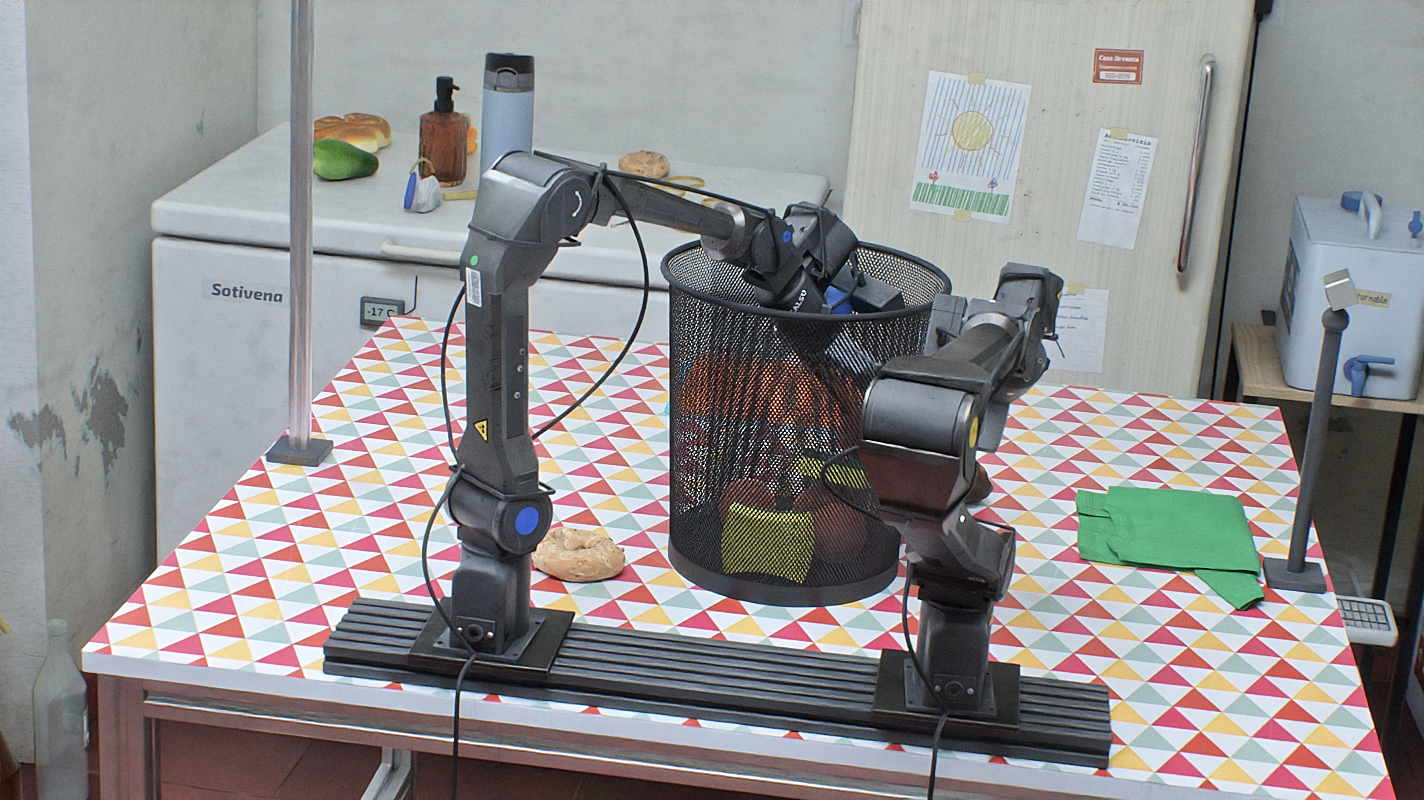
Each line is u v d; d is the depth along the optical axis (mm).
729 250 2117
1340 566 4153
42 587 3499
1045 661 2180
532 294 3496
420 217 3555
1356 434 4069
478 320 1959
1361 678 4022
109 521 3724
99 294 3578
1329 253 3470
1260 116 3917
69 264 3453
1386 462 4077
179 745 3692
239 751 3686
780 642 2182
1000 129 3354
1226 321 4041
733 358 2179
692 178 3892
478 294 1949
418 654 2027
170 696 2095
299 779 3614
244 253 3552
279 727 2079
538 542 2030
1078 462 2699
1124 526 2509
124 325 3692
